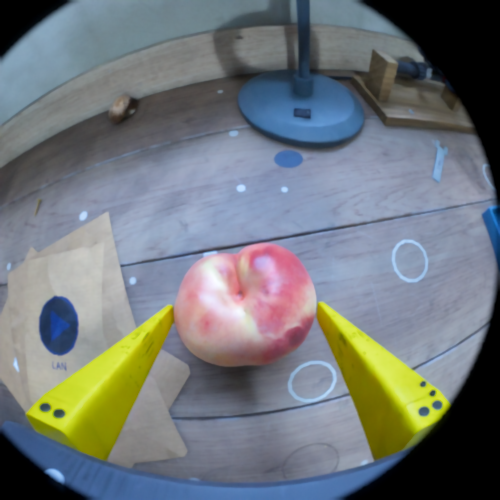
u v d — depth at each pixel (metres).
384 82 0.226
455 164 0.221
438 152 0.231
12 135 0.346
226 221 0.248
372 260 0.206
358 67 0.309
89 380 0.074
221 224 0.248
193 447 0.171
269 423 0.171
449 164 0.223
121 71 0.305
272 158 0.267
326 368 0.181
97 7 0.197
